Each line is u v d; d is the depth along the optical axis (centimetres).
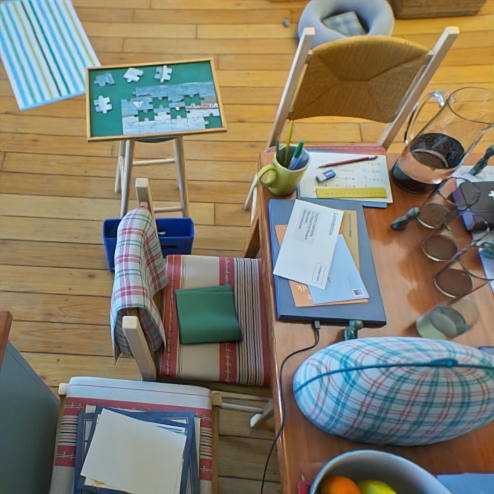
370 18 246.0
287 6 265.6
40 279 184.6
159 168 212.0
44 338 172.1
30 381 104.4
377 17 241.0
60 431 110.2
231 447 152.0
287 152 105.4
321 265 97.3
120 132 137.3
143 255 107.2
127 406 111.1
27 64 247.9
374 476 77.1
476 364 69.6
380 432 76.3
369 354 72.2
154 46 253.5
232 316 121.0
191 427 102.6
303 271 96.7
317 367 77.6
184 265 129.9
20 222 198.6
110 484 97.4
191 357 116.6
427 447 82.5
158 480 97.5
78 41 256.3
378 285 95.4
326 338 92.3
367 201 107.7
